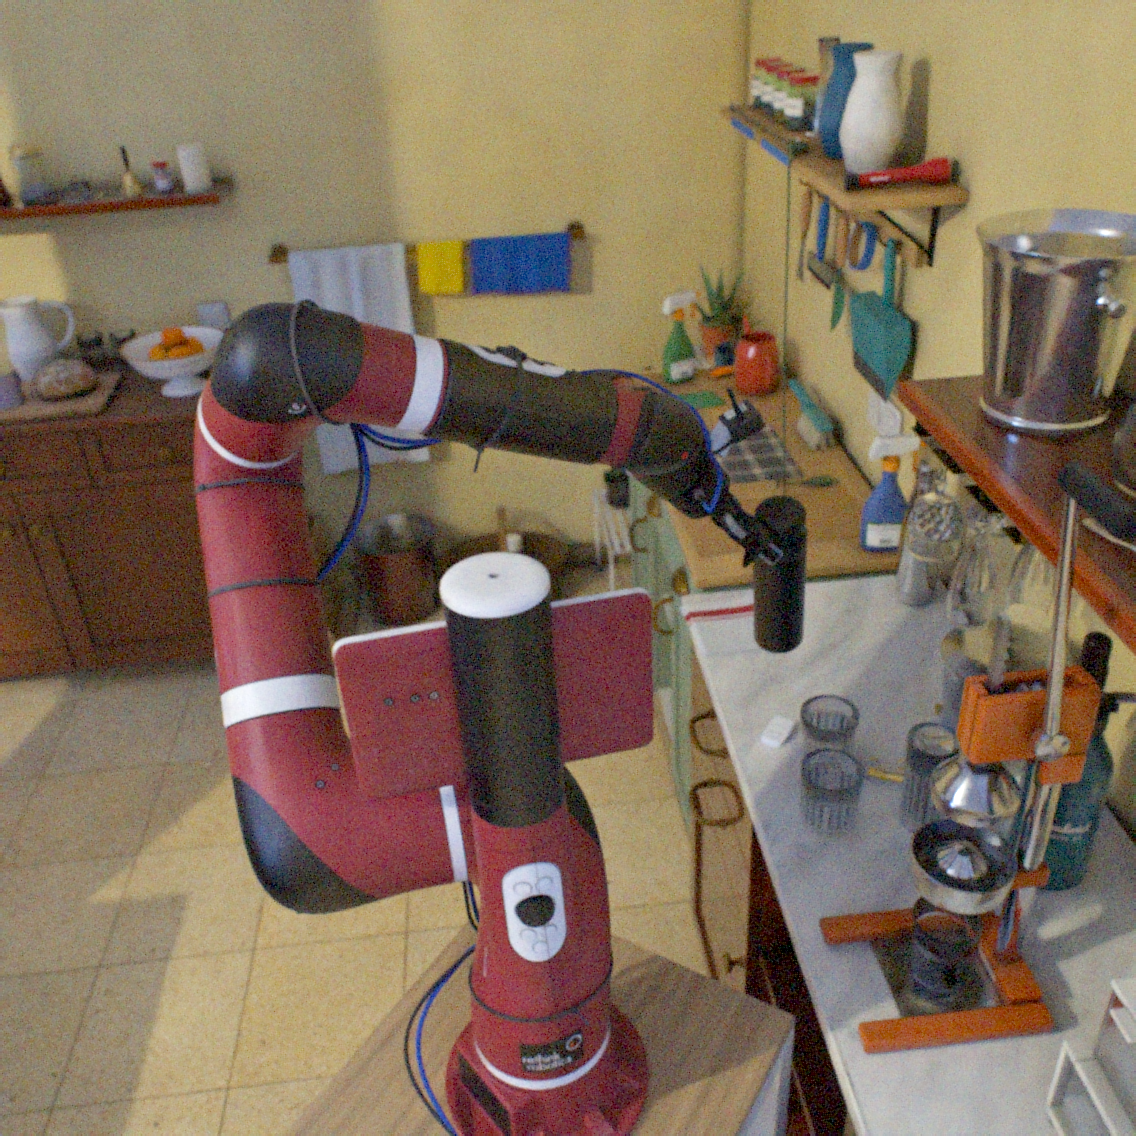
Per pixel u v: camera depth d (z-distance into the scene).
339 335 0.933
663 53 2.910
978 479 1.183
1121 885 1.323
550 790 0.889
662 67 2.928
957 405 1.317
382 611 3.419
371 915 2.450
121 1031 2.226
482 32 2.843
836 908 1.316
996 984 1.196
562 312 3.250
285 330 0.915
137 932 2.444
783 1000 1.636
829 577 2.015
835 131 1.897
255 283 3.120
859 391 2.295
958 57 1.688
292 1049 2.169
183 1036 2.208
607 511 3.390
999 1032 1.142
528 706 0.832
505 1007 0.994
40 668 3.159
